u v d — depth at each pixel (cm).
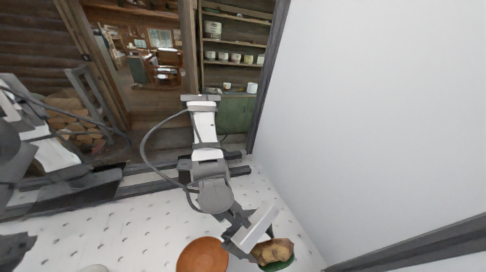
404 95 24.0
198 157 34.8
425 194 23.4
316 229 46.5
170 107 320.5
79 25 145.7
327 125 37.7
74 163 44.3
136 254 41.9
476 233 18.1
